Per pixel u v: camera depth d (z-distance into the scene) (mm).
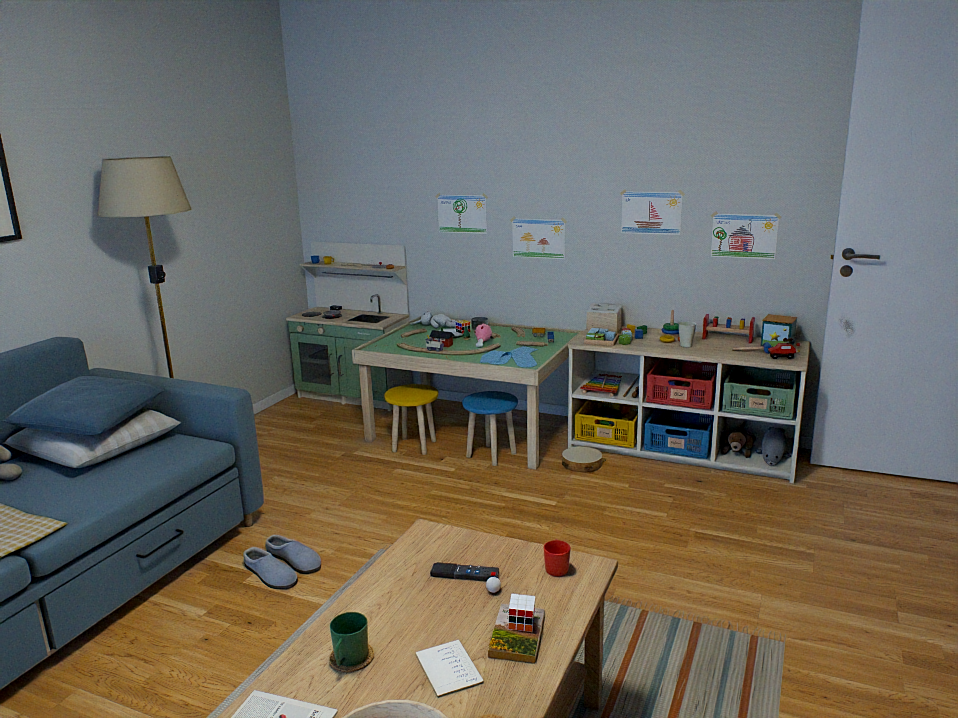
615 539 3027
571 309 4107
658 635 2453
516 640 1717
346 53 4221
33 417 2719
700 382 3499
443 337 3893
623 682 2253
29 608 2254
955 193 3072
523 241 4107
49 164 3130
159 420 2965
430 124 4136
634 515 3205
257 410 4464
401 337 4111
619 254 3913
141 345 3655
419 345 3956
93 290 3381
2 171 2944
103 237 3401
